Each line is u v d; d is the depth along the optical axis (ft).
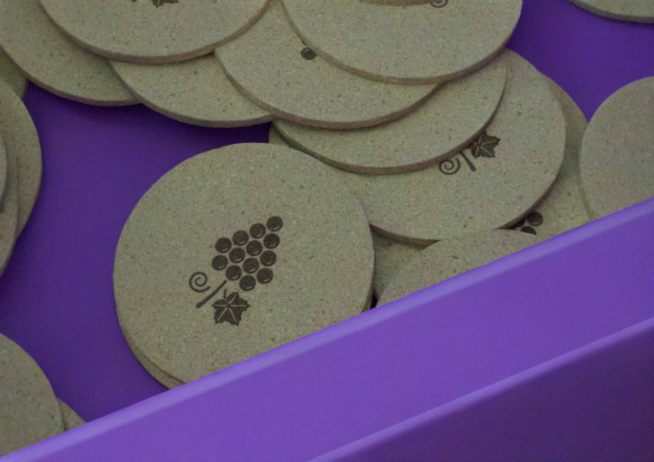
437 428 0.905
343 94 1.964
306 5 2.021
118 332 1.922
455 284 0.928
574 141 2.038
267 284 1.877
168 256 1.915
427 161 1.942
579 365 0.917
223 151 1.955
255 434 0.881
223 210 1.925
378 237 1.935
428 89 1.978
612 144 1.986
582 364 0.918
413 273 1.862
